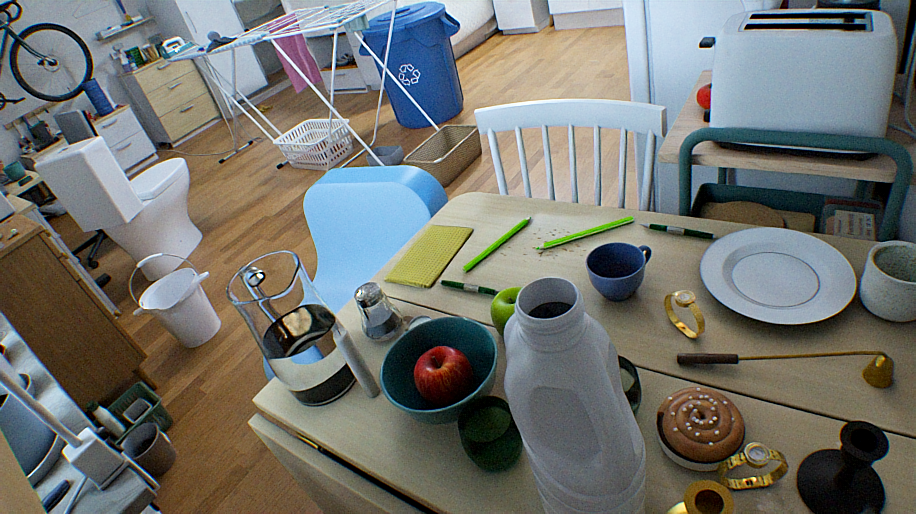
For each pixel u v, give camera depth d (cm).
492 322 72.7
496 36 504.2
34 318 151.3
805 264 65.0
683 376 57.4
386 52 285.1
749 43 68.2
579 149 264.6
